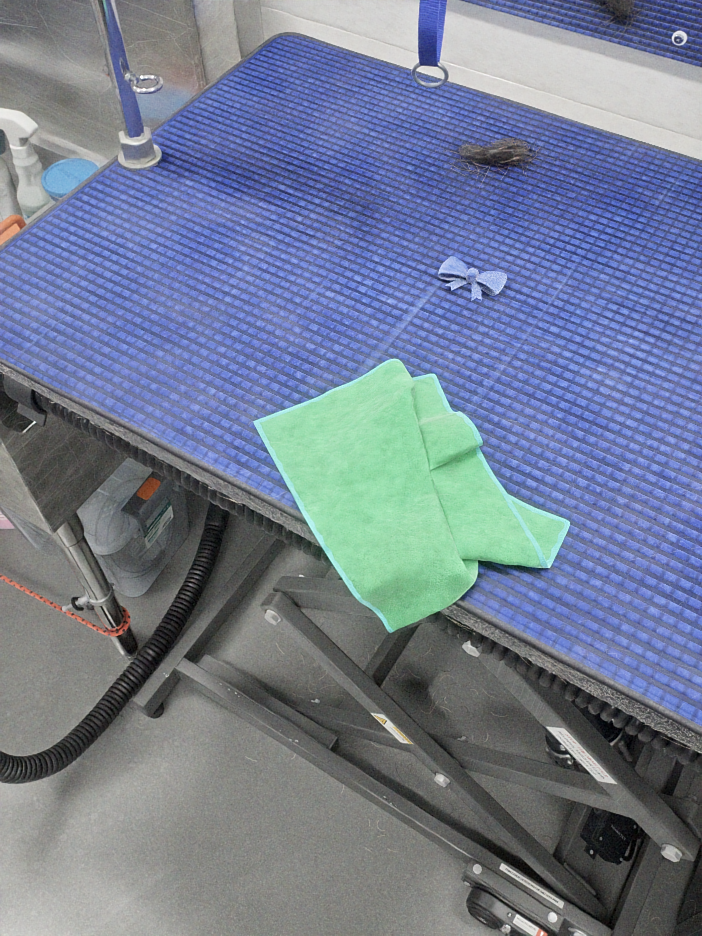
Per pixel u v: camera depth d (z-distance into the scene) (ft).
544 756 5.010
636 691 1.810
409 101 3.117
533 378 2.323
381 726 4.480
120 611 4.905
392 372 2.248
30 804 4.907
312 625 3.771
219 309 2.508
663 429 2.217
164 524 5.436
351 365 2.363
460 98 3.120
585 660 1.852
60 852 4.754
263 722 4.876
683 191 2.782
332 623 5.532
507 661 2.043
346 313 2.486
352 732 4.696
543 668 2.006
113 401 2.303
